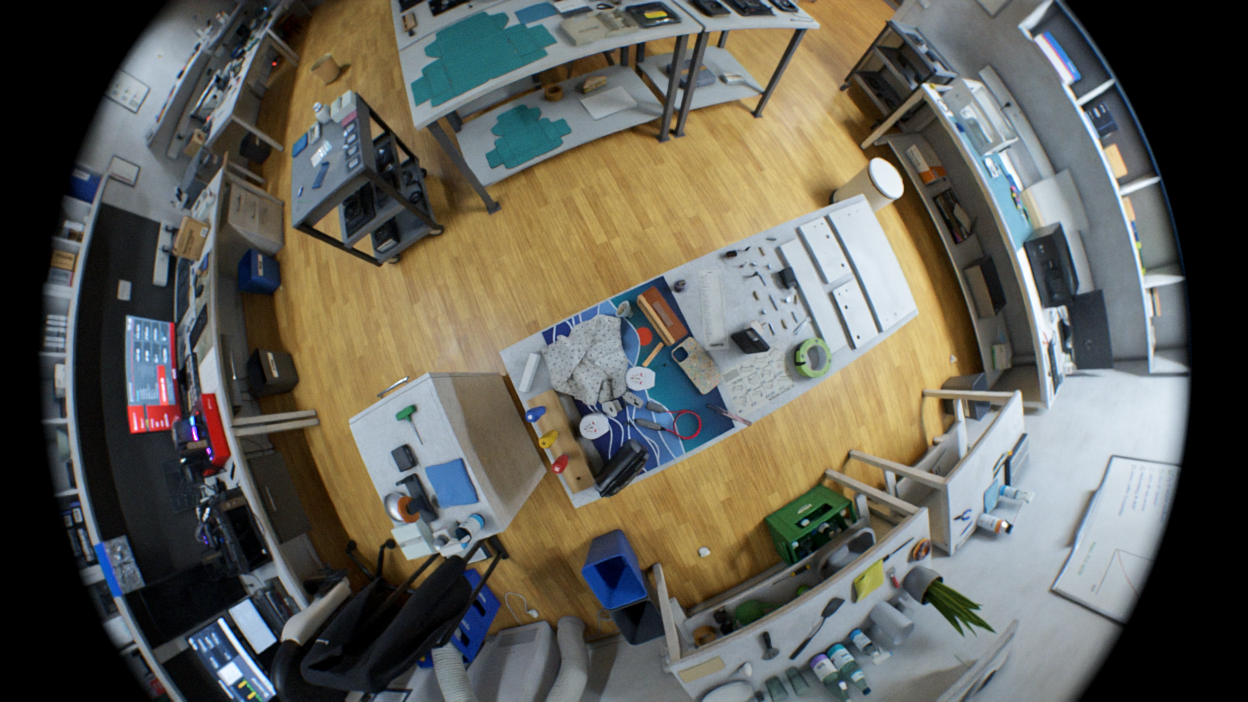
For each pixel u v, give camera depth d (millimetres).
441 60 867
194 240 883
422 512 897
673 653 928
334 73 1725
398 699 848
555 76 1745
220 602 636
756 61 1747
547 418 819
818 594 862
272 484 1175
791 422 1655
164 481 644
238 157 1617
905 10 890
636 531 1640
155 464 612
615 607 1312
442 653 1033
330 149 913
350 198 1222
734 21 870
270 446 1630
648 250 1692
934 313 1671
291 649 549
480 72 860
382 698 844
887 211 1698
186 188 893
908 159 1552
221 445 881
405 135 1739
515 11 878
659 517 1642
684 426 882
